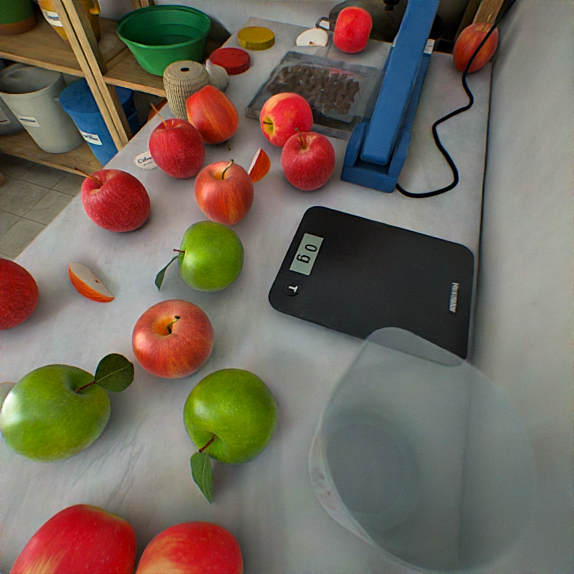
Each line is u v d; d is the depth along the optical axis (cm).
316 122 58.3
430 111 61.6
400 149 45.8
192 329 30.3
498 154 50.5
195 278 35.5
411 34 45.8
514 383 28.4
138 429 32.5
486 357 34.6
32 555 21.9
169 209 47.4
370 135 46.8
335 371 36.0
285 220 46.9
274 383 35.1
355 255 41.8
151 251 43.5
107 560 22.7
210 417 26.2
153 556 22.4
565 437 21.3
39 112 149.2
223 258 35.3
